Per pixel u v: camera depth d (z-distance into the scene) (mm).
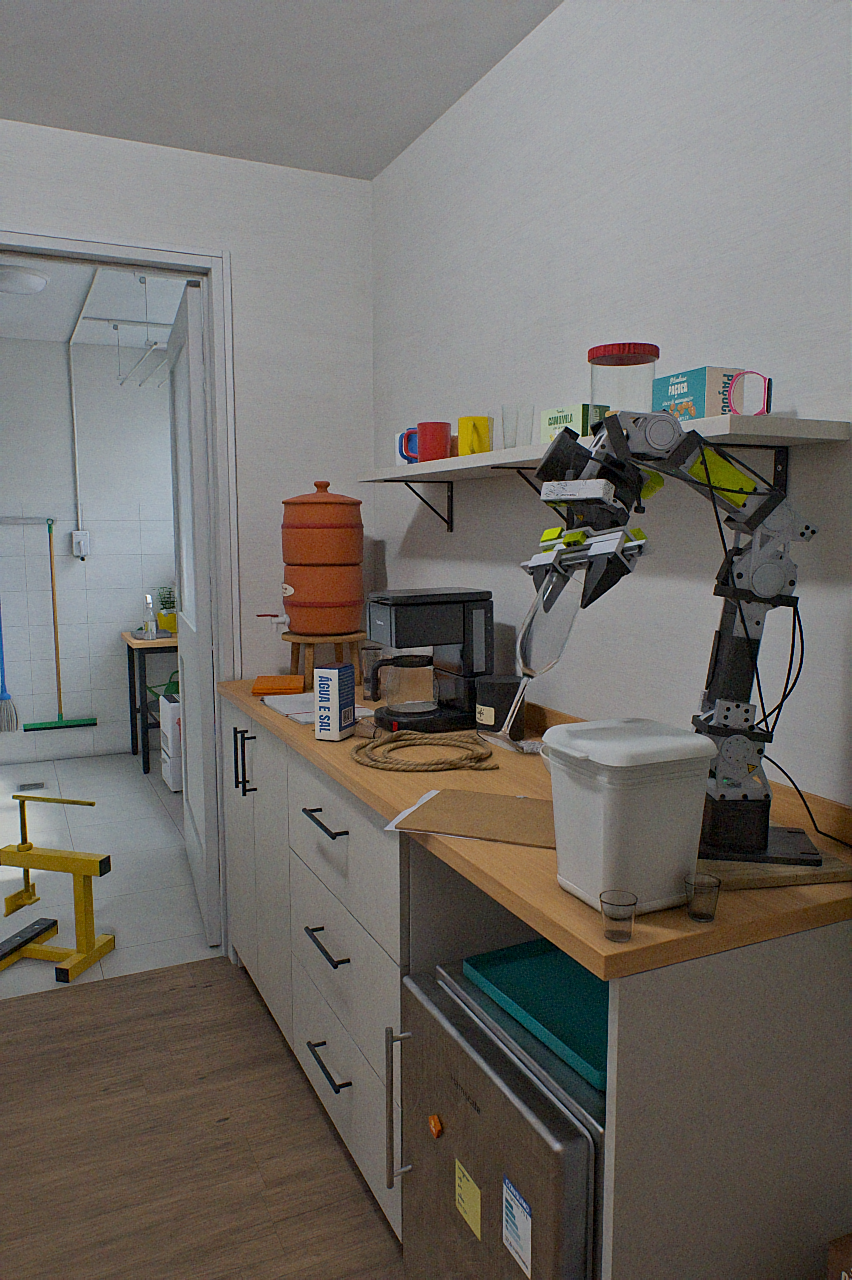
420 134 2432
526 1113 1144
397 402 2671
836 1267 1034
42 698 5292
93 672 5395
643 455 1192
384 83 2153
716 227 1474
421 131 2414
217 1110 2130
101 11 1850
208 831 2904
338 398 2792
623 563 1091
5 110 2287
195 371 2728
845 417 1271
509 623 2148
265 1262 1689
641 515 1686
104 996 2650
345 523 2533
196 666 2945
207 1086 2222
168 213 2528
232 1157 1971
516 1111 1160
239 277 2628
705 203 1494
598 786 1046
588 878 1088
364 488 2860
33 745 5301
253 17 1873
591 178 1768
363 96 2217
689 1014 1035
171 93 2200
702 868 1180
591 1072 1184
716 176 1468
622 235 1692
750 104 1396
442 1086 1364
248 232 2624
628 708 1753
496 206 2099
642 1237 1043
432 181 2388
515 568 2110
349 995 1812
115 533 5359
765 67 1366
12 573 5151
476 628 2033
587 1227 1109
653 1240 1051
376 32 1931
